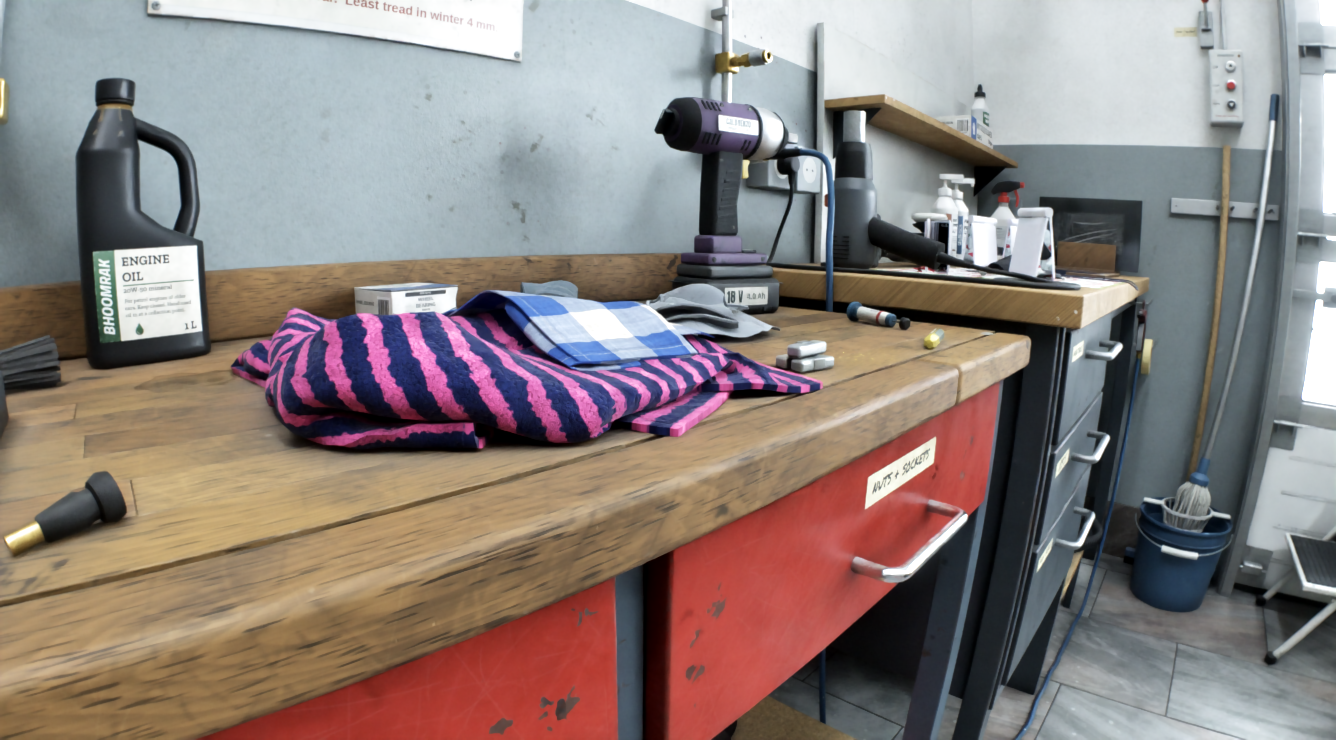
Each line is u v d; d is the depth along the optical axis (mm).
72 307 455
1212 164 1501
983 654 805
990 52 1920
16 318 419
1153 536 1496
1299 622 1290
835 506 405
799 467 328
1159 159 1609
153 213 513
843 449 362
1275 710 1004
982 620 804
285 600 154
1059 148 1820
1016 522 764
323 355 263
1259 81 1361
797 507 369
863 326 728
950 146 1605
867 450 387
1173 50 1519
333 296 641
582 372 323
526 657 237
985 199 2018
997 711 1184
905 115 1261
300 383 259
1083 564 1781
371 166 670
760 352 546
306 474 243
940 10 1728
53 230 447
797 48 1214
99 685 116
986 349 583
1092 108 1725
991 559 802
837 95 1284
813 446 336
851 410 368
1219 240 1492
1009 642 789
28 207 427
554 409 284
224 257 571
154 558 164
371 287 633
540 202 842
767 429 324
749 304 807
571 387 293
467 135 750
